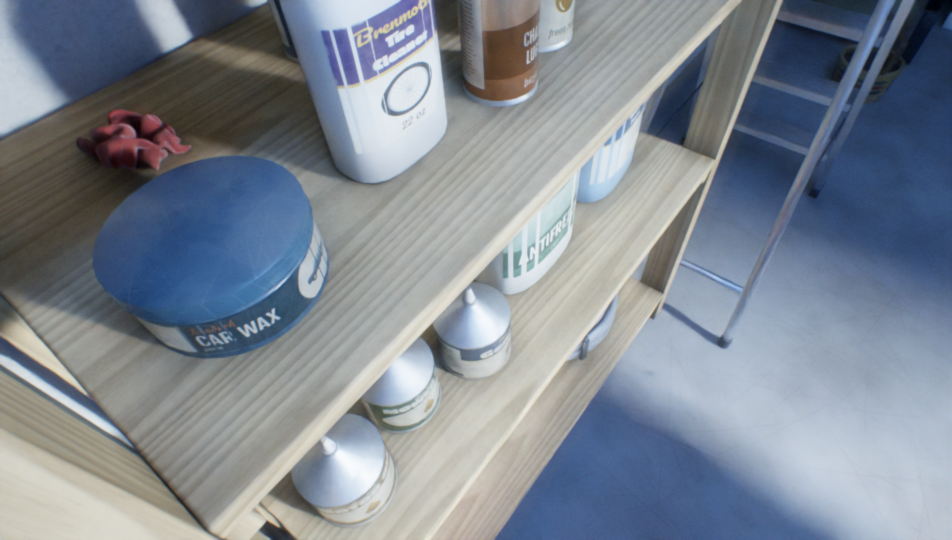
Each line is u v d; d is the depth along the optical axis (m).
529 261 0.757
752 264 1.490
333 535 0.615
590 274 0.825
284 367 0.322
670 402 1.256
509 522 1.113
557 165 0.420
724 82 0.869
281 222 0.318
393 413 0.637
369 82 0.349
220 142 0.457
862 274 1.453
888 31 1.100
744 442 1.192
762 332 1.358
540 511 1.123
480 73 0.451
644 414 1.241
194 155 0.448
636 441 1.204
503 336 0.679
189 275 0.296
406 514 0.625
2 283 0.372
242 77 0.517
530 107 0.468
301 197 0.330
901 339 1.329
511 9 0.405
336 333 0.335
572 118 0.456
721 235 1.559
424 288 0.353
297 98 0.491
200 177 0.346
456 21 0.564
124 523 0.218
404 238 0.381
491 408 0.700
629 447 1.196
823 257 1.494
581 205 0.915
